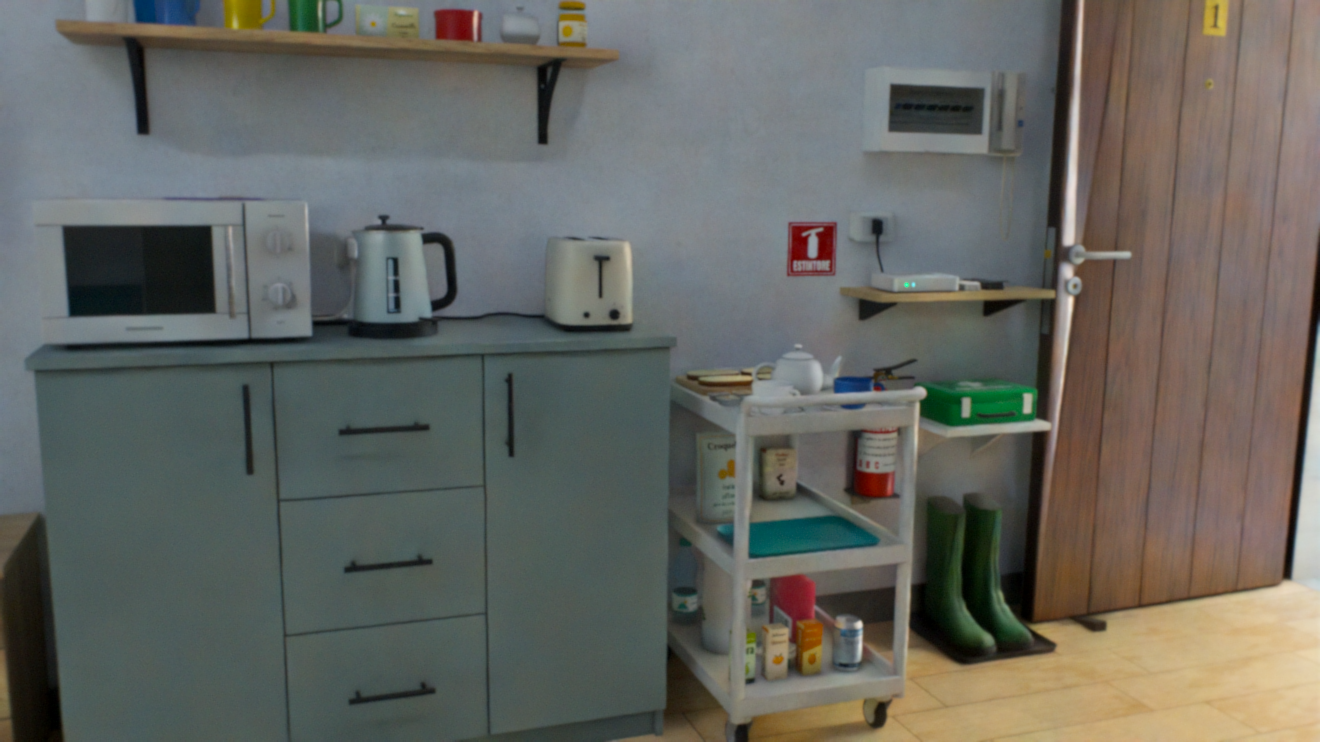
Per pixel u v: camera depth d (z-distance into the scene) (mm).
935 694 2754
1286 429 3435
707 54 2782
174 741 2160
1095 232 3053
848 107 2930
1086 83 2966
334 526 2195
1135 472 3241
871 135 2912
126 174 2399
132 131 2390
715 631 2661
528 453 2302
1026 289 2993
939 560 3094
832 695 2450
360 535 2215
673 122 2781
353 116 2532
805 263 2958
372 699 2231
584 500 2359
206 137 2439
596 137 2723
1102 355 3129
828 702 2449
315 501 2176
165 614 2117
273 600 2179
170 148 2419
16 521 2373
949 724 2600
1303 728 2602
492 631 2337
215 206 2082
